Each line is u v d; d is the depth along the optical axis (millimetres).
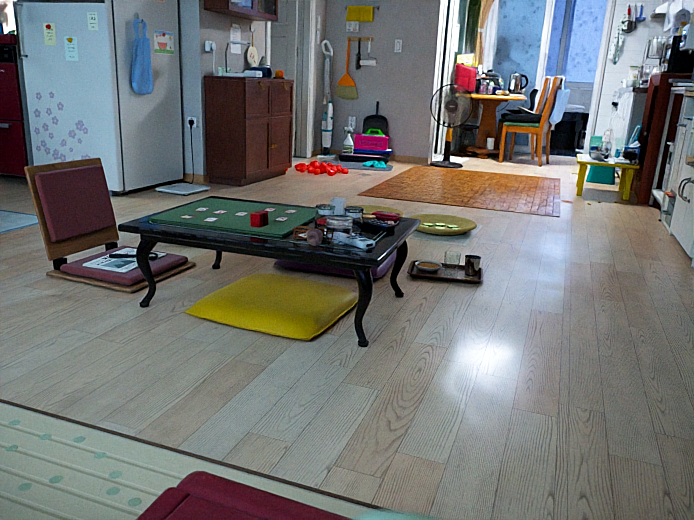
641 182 4476
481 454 1332
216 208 2221
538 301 2317
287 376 1640
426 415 1479
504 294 2378
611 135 6689
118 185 3821
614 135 6265
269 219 2089
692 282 2649
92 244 2509
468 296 2335
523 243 3182
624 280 2631
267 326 1889
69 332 1848
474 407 1527
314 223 2101
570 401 1579
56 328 1872
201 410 1454
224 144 4363
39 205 2284
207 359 1716
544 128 6434
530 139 7614
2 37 3854
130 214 3409
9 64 3891
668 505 1195
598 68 7135
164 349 1765
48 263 2489
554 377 1707
